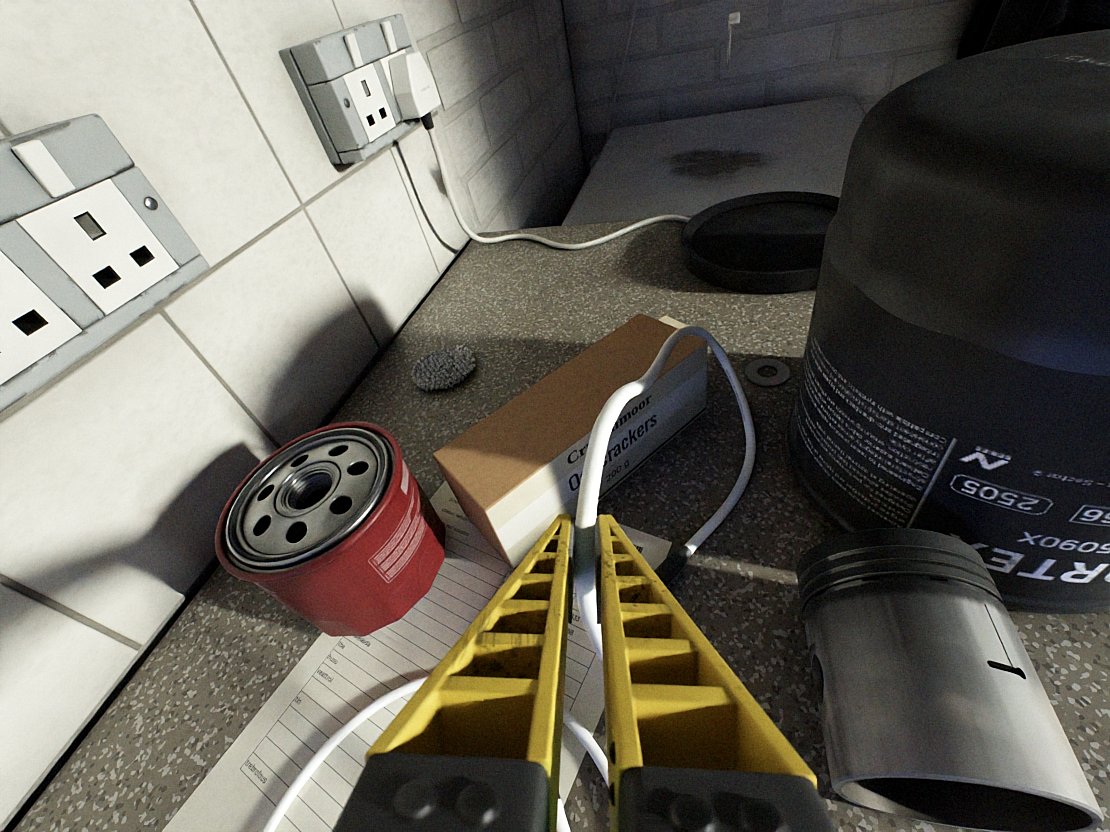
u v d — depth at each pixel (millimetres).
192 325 325
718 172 833
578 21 1049
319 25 416
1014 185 139
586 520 142
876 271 188
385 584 258
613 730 69
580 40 1072
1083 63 177
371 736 244
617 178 906
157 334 304
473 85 682
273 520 246
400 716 66
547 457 268
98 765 260
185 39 314
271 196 378
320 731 250
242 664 286
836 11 937
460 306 546
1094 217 128
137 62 289
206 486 338
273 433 388
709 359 400
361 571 243
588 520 142
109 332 250
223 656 292
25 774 252
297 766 241
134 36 287
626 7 1012
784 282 436
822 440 255
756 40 996
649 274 516
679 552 273
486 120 725
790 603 251
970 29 856
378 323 503
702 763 71
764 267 454
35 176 219
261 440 377
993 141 148
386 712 251
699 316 445
